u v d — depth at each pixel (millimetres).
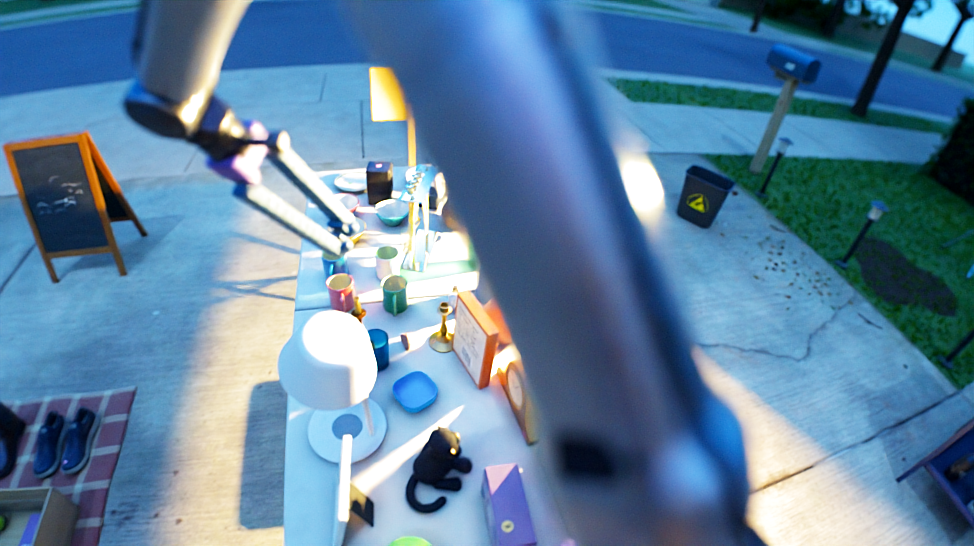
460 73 157
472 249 200
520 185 167
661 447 195
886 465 1842
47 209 2017
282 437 1736
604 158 160
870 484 1763
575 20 164
